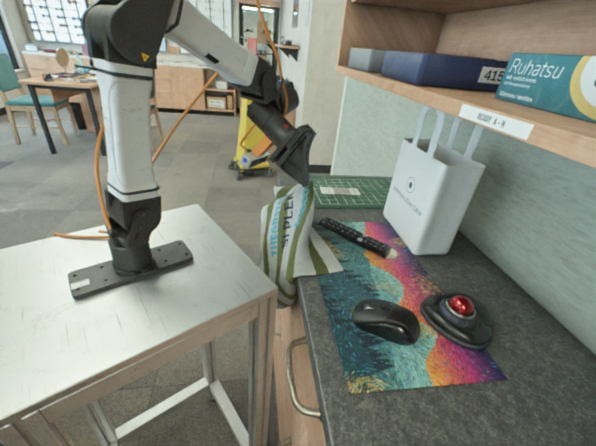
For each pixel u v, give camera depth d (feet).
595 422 1.225
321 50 9.313
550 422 1.209
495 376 1.357
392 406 1.209
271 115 2.026
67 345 1.338
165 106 17.551
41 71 15.856
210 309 1.585
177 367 4.310
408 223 2.206
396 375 1.319
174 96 17.334
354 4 2.480
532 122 0.832
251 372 2.194
